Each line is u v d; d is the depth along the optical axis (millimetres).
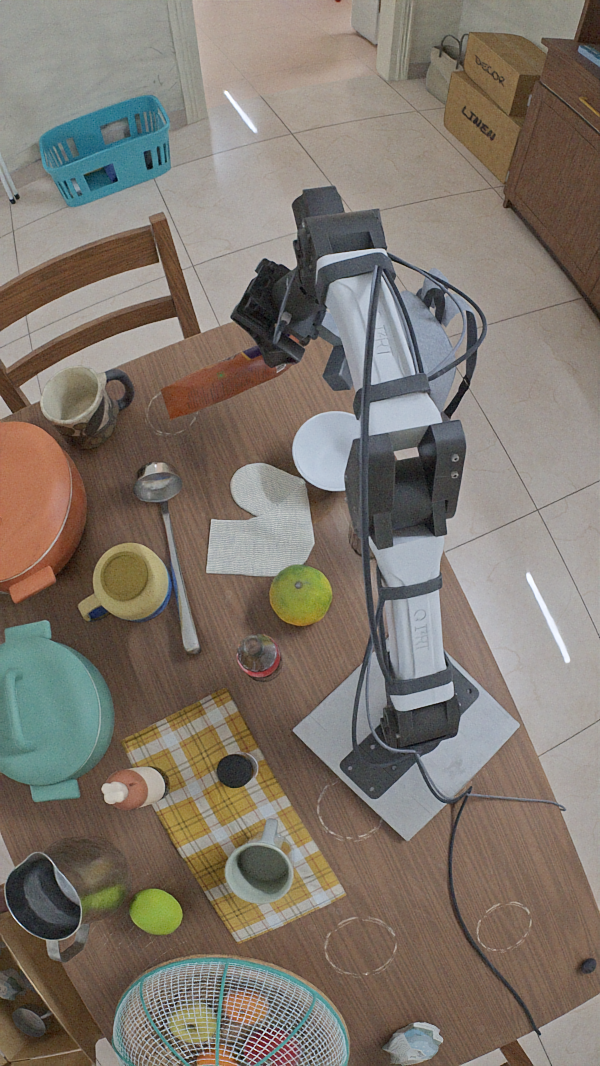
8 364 1854
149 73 1923
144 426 927
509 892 708
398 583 574
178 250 1992
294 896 711
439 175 2128
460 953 679
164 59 1883
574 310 1914
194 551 865
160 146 1980
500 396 1798
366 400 447
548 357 1847
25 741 644
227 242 1999
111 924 693
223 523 874
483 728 773
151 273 1959
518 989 652
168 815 748
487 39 1728
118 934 688
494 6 1817
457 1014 643
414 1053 577
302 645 824
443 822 745
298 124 2241
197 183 2112
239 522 873
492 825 741
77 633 827
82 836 705
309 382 949
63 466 785
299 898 710
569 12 1490
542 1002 641
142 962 674
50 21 1476
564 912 692
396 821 736
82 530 834
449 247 1993
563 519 1675
